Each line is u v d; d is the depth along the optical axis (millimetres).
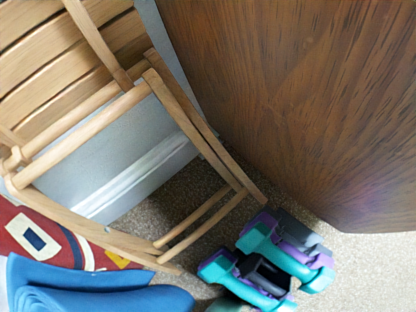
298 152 236
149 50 335
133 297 174
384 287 282
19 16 195
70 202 349
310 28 123
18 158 188
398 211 159
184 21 258
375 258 377
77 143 222
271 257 260
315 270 237
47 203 195
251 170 608
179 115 318
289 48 145
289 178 335
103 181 413
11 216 116
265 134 278
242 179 455
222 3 175
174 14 272
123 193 451
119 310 88
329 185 233
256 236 280
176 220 495
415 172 118
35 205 166
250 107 258
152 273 352
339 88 131
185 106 357
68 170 327
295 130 207
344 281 338
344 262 387
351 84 122
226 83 270
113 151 405
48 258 114
